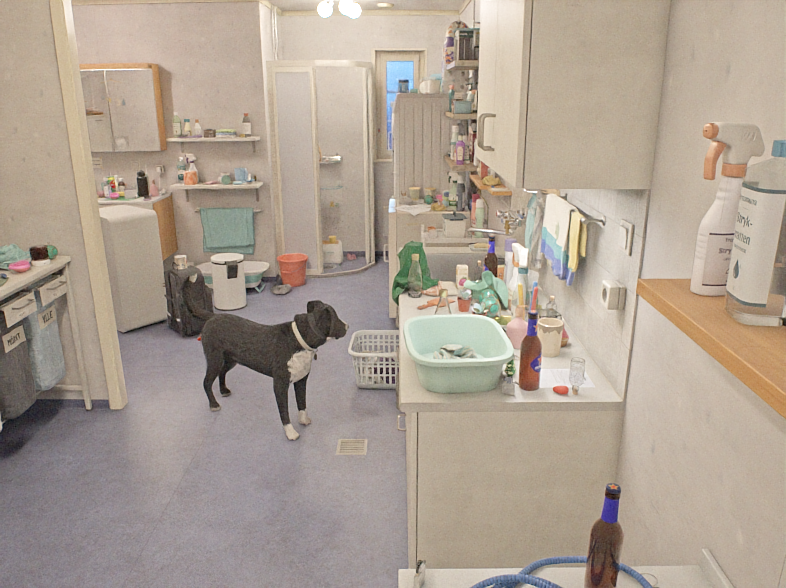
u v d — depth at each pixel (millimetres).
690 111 1296
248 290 5691
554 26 1395
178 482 2862
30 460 3025
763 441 1036
